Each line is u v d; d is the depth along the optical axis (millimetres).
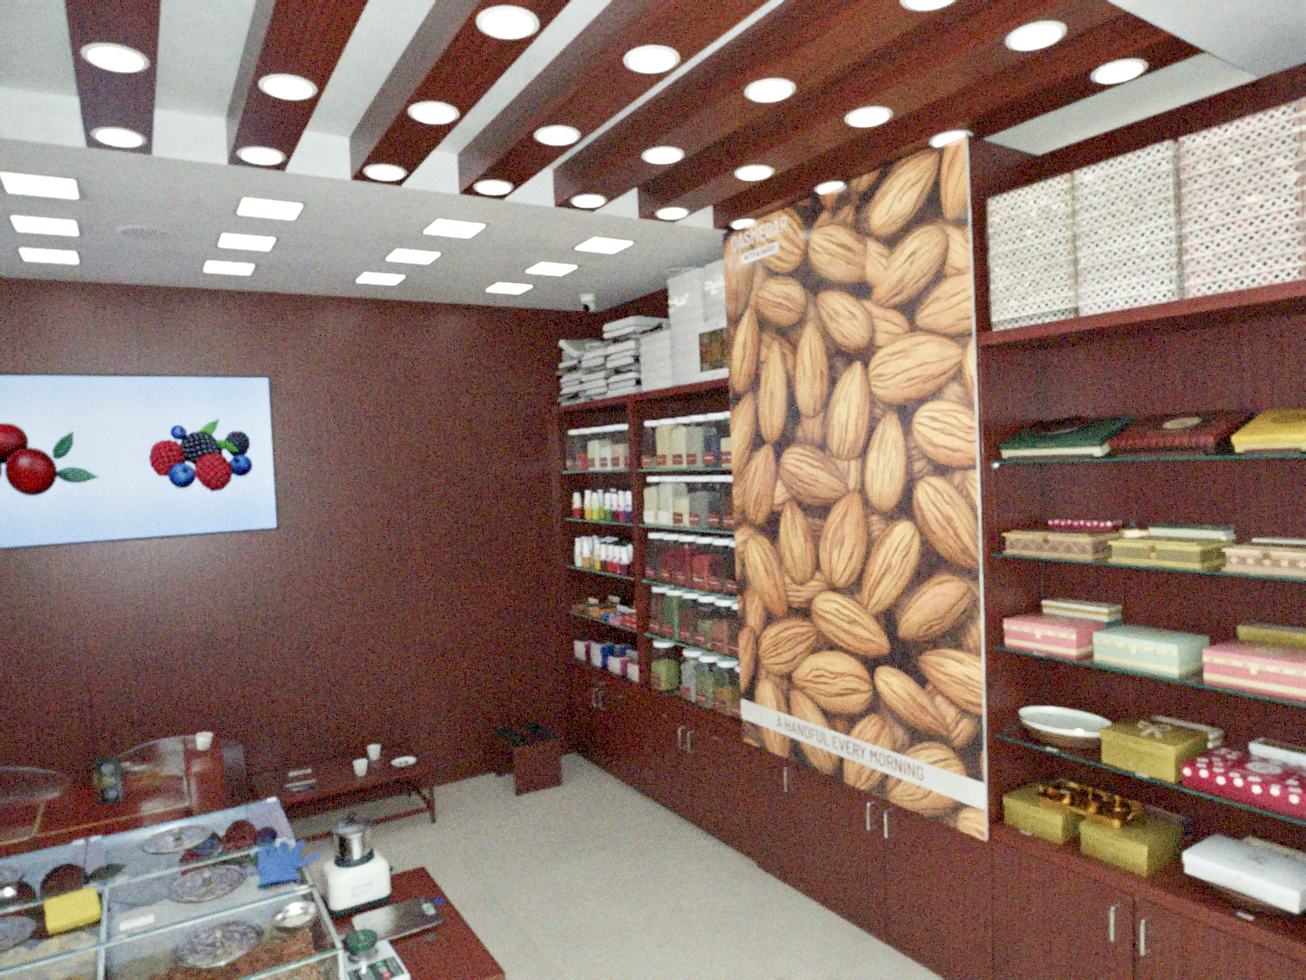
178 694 4106
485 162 2694
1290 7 1818
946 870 2787
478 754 4954
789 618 3358
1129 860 2292
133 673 4001
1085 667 2698
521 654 5099
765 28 2064
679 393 3986
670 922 3295
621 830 4151
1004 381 2643
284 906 1695
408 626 4727
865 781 3046
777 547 3398
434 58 1958
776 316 3324
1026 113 2397
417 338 4743
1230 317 2147
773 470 3393
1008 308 2504
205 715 4172
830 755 3197
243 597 4266
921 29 2110
